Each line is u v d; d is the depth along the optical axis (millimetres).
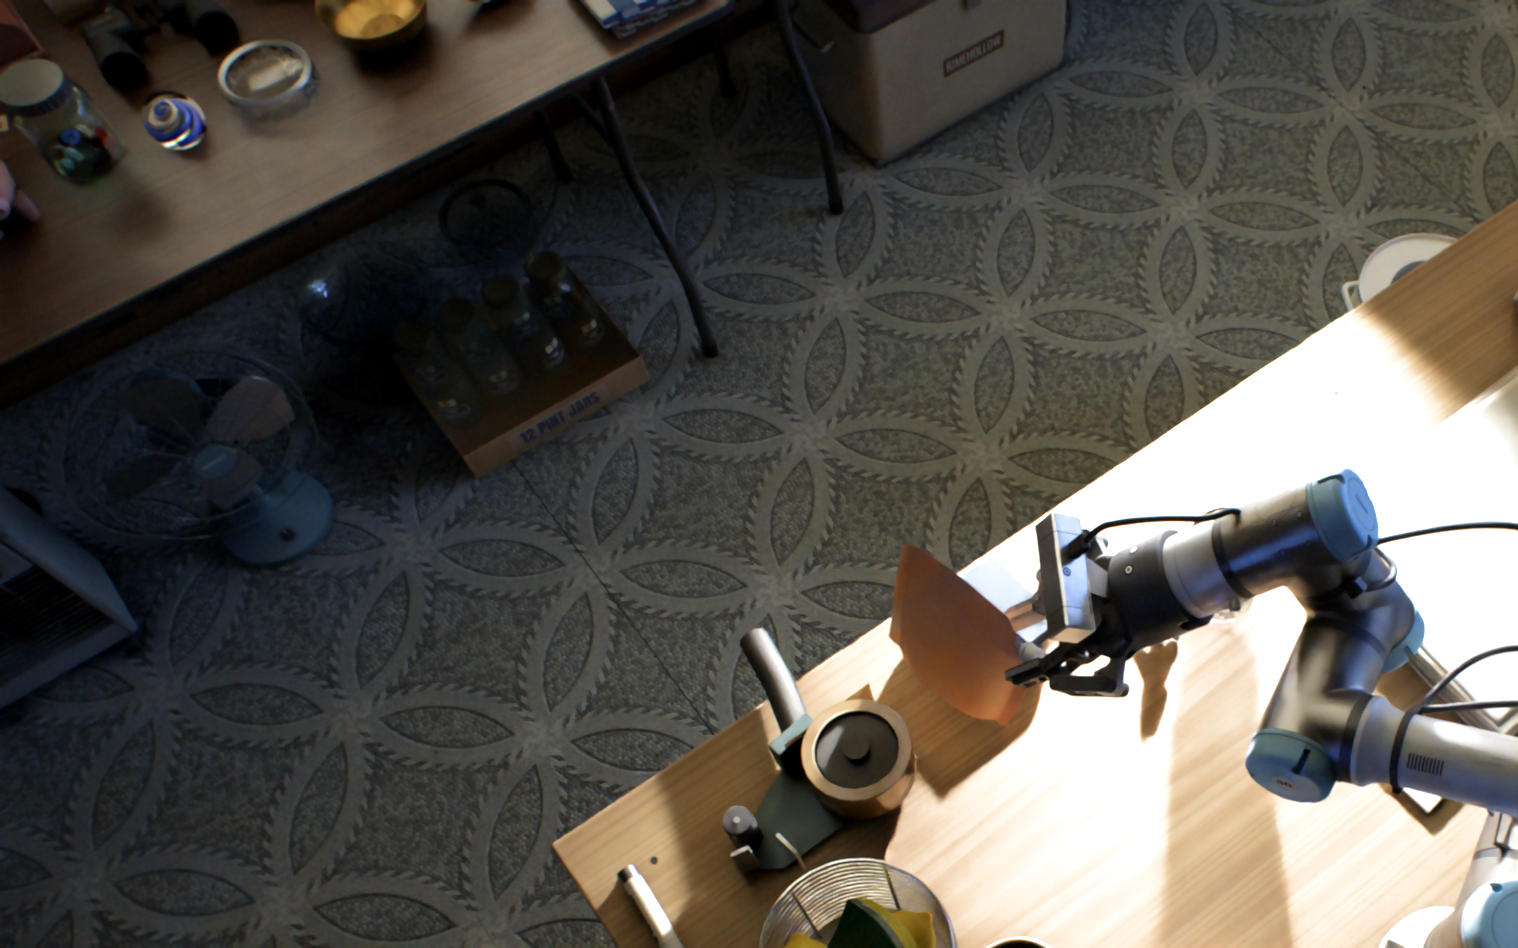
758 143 2641
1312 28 2809
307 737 2113
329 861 2032
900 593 1079
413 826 2058
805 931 1097
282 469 2104
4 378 2319
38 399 2357
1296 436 1356
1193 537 896
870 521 2297
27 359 1512
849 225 2562
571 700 2149
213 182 1612
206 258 1565
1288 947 1143
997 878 1162
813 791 1172
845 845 1170
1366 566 876
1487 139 2693
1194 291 2517
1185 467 1338
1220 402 1371
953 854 1169
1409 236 2190
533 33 1725
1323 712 852
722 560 2259
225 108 1660
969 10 2448
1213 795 1198
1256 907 1157
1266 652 1257
